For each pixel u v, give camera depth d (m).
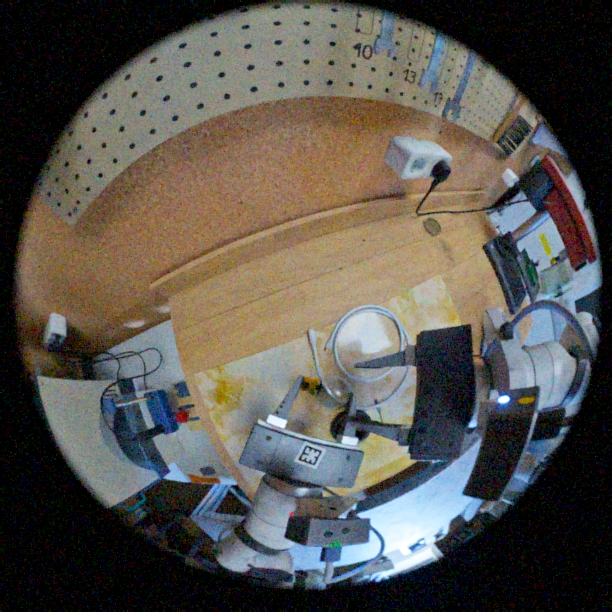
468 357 0.113
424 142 0.202
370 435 0.277
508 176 0.292
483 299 0.360
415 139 0.201
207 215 0.240
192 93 0.061
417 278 0.374
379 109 0.147
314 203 0.317
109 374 0.409
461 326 0.126
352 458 0.151
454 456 0.081
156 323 0.487
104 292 0.226
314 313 0.351
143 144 0.078
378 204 0.349
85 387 0.178
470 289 0.368
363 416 0.276
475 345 0.325
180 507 0.583
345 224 0.386
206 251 0.316
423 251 0.395
